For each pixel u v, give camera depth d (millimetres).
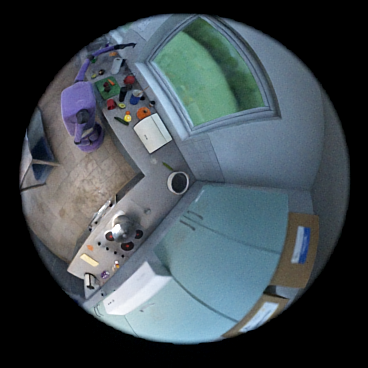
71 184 858
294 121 276
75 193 916
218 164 1054
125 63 492
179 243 509
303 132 258
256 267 211
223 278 245
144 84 741
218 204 615
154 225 1118
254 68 253
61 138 590
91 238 561
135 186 946
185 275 323
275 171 625
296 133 312
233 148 801
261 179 790
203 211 633
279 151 502
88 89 280
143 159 988
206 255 380
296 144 354
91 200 1144
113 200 986
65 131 623
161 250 510
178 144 1241
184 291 244
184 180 1302
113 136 1023
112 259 682
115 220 716
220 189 716
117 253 742
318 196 228
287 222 270
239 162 858
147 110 848
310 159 294
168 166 1176
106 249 640
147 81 689
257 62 191
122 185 1569
